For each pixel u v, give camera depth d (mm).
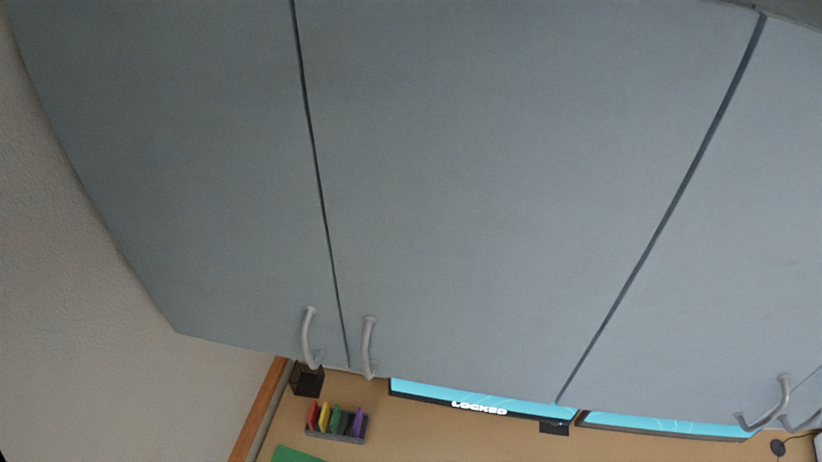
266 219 494
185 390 843
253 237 521
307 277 558
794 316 448
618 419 1061
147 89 395
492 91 339
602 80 316
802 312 441
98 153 470
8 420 425
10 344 438
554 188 392
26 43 377
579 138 353
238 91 381
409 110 364
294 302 605
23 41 375
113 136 447
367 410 1335
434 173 405
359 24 321
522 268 473
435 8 303
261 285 591
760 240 386
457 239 460
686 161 348
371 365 672
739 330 481
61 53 380
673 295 460
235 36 344
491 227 439
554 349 570
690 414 637
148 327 711
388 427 1295
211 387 948
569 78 320
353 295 567
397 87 352
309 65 352
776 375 532
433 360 646
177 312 699
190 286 631
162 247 575
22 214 447
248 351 1122
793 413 597
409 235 469
